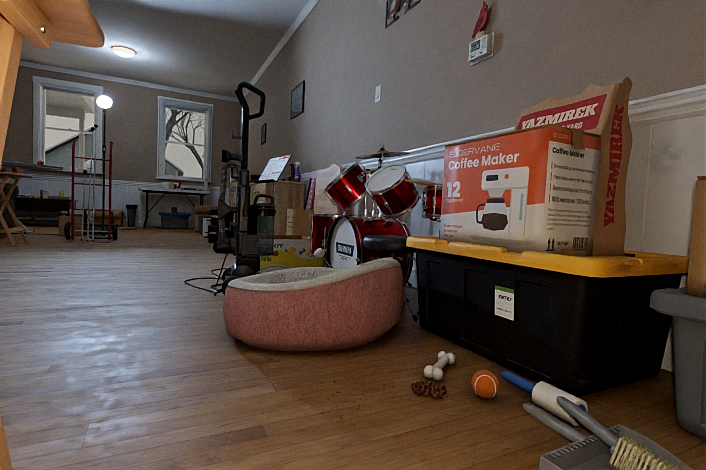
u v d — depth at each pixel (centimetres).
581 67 148.7
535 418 77.8
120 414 79.7
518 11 175.8
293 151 475.4
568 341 95.5
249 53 568.1
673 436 81.1
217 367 105.4
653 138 125.3
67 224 424.5
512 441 76.5
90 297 175.9
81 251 335.8
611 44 138.9
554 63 159.0
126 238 480.7
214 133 791.1
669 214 121.0
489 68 190.8
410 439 75.6
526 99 171.0
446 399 93.0
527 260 102.2
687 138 117.2
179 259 314.4
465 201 129.9
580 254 112.6
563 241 108.5
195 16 465.2
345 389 95.8
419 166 239.4
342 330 119.2
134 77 700.2
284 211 414.2
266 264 249.0
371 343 130.9
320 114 395.7
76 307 158.3
